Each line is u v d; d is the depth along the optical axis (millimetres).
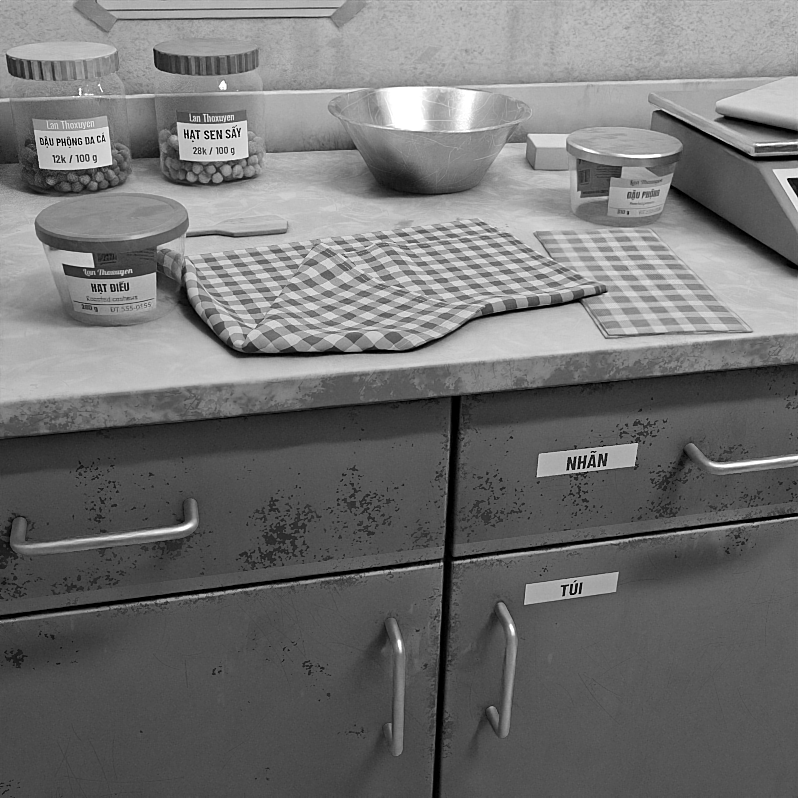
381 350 763
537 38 1271
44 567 764
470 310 805
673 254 952
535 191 1121
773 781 1094
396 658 838
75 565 769
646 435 837
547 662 932
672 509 881
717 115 1031
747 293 876
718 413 843
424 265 911
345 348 750
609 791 1038
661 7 1289
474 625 890
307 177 1150
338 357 751
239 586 819
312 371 730
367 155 1096
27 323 791
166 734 867
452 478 825
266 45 1201
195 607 813
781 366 836
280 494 782
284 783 926
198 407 718
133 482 748
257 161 1126
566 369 774
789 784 1103
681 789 1064
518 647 915
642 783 1044
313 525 802
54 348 754
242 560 802
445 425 787
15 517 739
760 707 1031
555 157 1187
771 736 1057
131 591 792
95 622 797
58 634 795
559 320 818
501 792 1001
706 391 830
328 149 1255
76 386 703
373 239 972
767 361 815
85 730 845
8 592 767
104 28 1152
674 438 845
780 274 917
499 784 994
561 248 953
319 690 884
